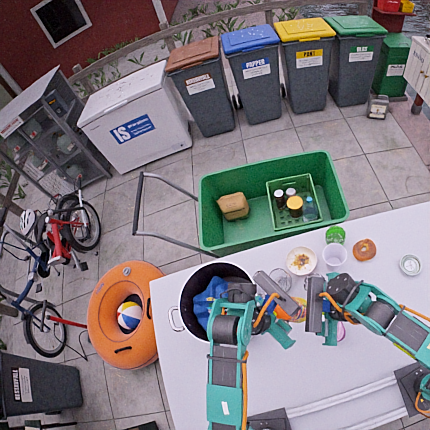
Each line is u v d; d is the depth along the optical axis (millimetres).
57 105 1240
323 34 1701
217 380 436
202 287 966
